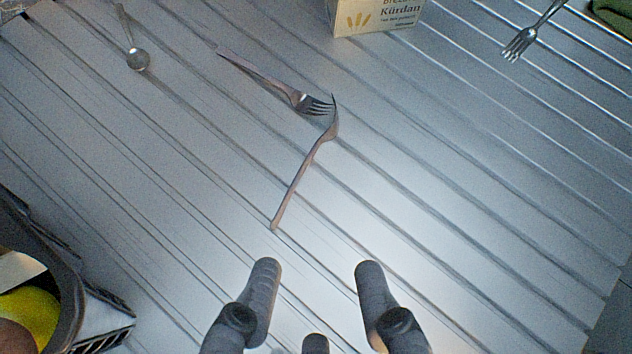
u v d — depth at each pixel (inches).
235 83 20.17
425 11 22.66
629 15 22.80
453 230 18.41
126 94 19.58
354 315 16.33
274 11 22.05
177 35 21.08
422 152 19.30
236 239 17.23
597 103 20.95
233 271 16.72
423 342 4.78
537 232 18.11
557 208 18.60
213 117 19.38
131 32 20.99
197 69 20.45
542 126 20.23
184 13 21.65
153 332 15.68
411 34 21.98
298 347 15.77
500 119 20.25
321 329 16.50
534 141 19.88
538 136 20.38
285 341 15.82
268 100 19.91
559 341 16.40
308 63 20.88
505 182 19.11
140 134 18.83
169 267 16.64
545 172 19.38
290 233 17.46
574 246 17.96
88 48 20.46
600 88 21.33
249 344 5.39
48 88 19.47
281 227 17.53
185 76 20.16
